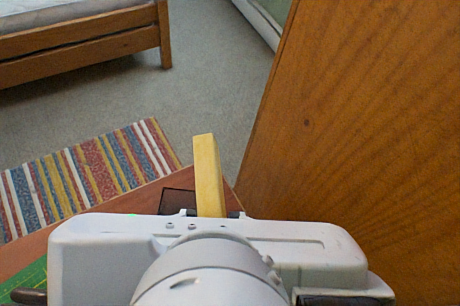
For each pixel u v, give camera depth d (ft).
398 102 1.515
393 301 0.548
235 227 0.715
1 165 5.579
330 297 0.525
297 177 2.672
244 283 0.368
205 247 0.449
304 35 1.915
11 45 5.088
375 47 1.510
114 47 6.118
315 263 0.566
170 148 6.162
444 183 1.465
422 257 1.766
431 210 1.589
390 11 1.373
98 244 0.532
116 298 0.543
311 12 1.790
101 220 0.702
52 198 5.373
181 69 7.301
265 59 7.823
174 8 8.409
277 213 3.358
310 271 0.560
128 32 6.038
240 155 6.296
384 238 1.989
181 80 7.127
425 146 1.478
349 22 1.586
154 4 5.815
